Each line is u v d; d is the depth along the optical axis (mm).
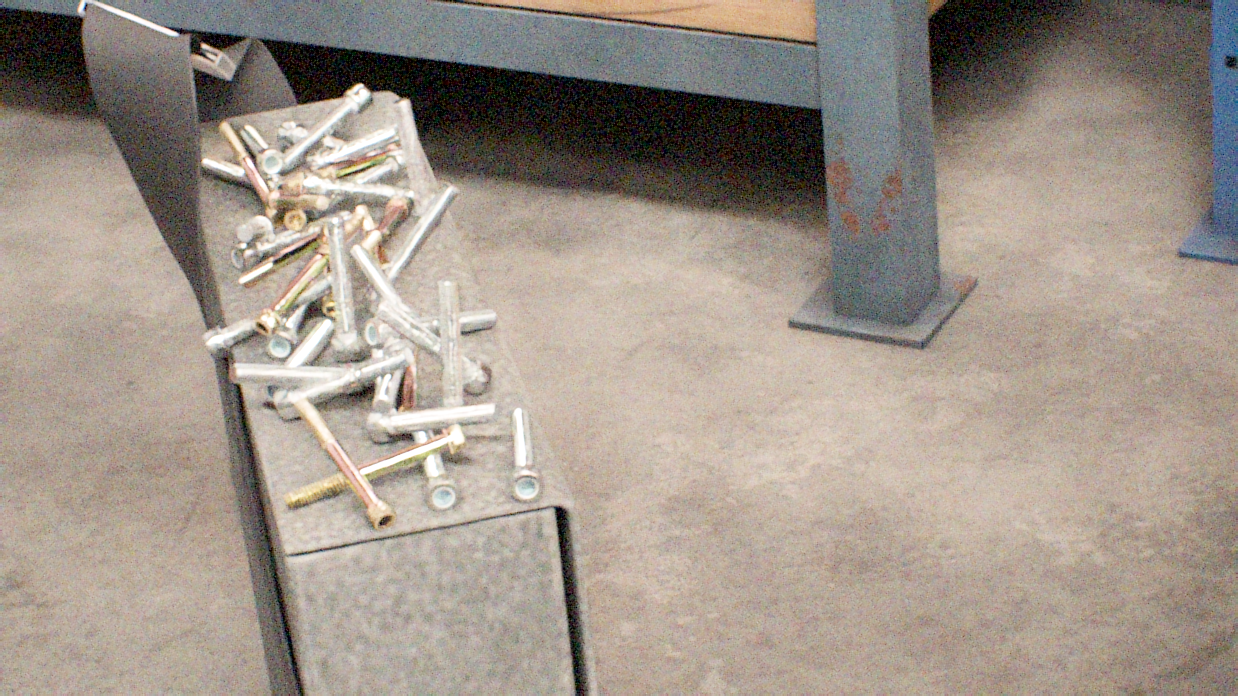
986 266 1964
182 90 1246
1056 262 1960
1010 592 1633
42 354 1978
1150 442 1755
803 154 2136
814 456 1777
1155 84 2188
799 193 2082
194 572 1727
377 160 1385
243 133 1430
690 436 1810
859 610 1632
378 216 1353
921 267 1893
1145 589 1623
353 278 1302
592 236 2054
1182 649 1570
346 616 1133
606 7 1903
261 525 1241
